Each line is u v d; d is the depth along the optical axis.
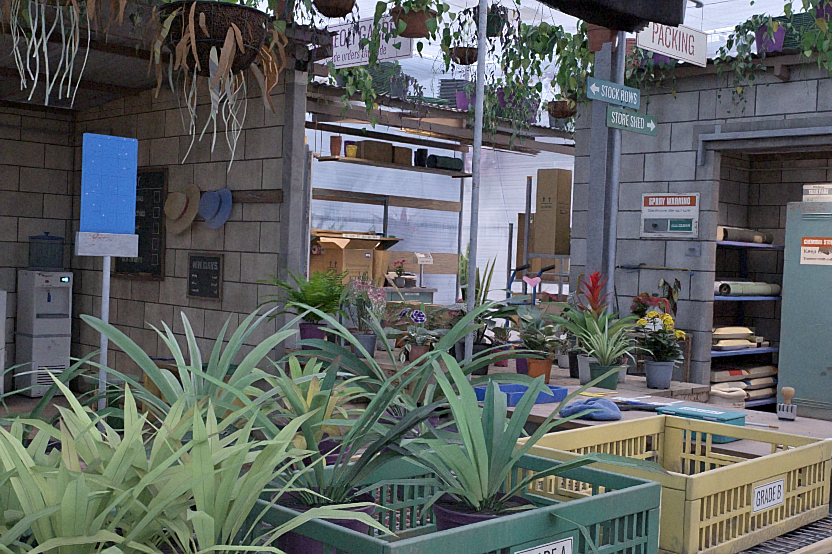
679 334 3.946
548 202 8.073
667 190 6.923
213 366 1.651
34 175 8.110
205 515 0.828
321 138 10.150
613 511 1.280
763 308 9.058
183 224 6.943
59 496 0.798
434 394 2.007
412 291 10.119
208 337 6.908
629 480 1.381
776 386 8.964
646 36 6.043
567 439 1.735
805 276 8.309
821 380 8.205
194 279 7.017
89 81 7.325
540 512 1.175
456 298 11.856
